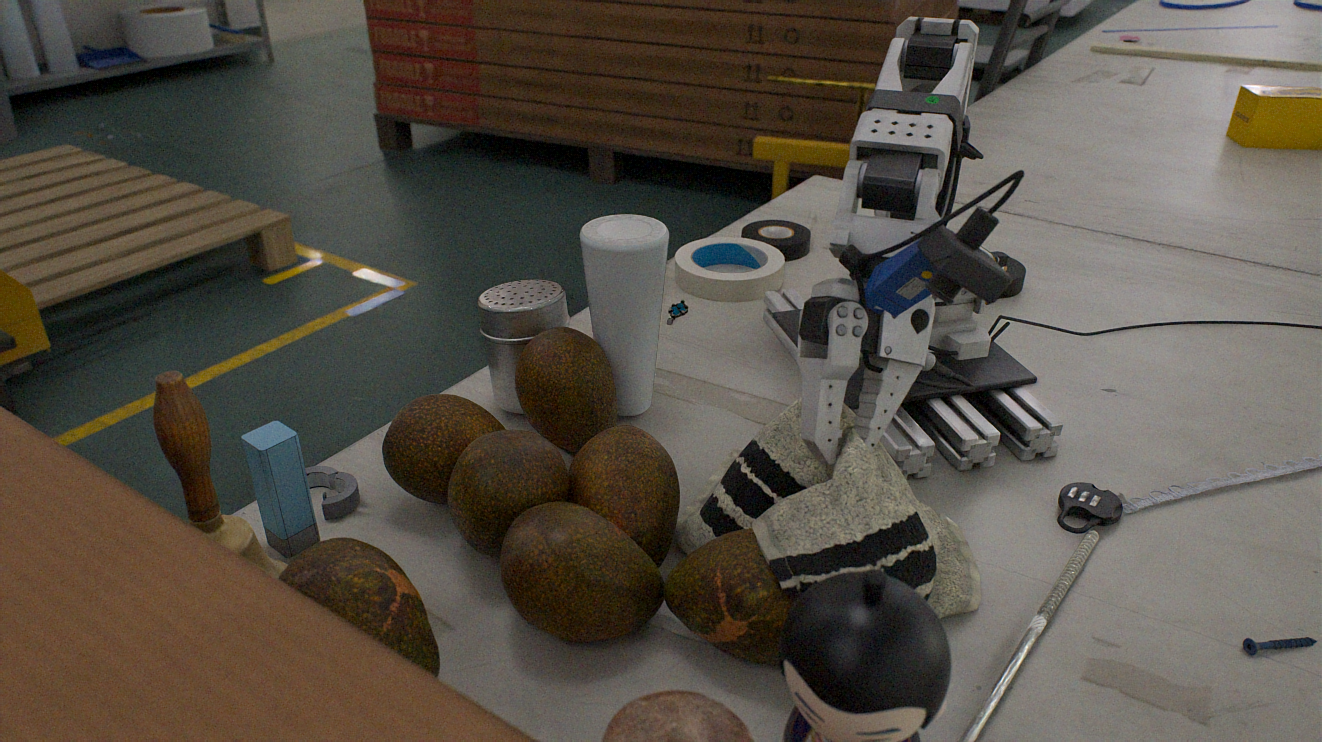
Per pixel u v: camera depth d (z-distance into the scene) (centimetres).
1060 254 104.7
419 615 50.0
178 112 430.4
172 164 364.6
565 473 58.2
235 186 342.5
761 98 307.0
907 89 65.7
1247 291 96.4
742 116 312.3
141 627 34.0
